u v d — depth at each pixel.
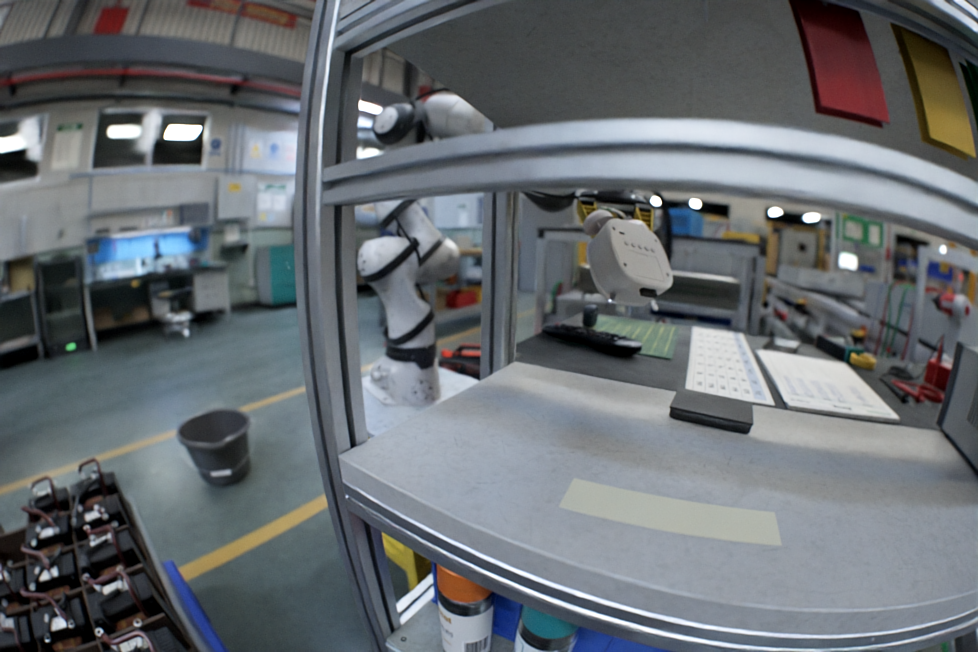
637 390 0.467
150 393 1.917
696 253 2.803
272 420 1.821
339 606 0.783
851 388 0.394
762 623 0.128
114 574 0.229
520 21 0.234
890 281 2.818
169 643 0.207
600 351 0.646
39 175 1.861
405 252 0.776
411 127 0.770
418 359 0.848
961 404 0.167
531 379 0.511
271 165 4.953
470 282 8.283
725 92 0.262
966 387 0.161
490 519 0.239
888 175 0.083
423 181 0.210
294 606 0.747
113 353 2.620
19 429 0.962
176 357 2.698
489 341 0.562
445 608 0.325
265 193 4.966
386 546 0.817
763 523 0.196
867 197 0.089
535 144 0.169
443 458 0.316
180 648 0.220
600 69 0.287
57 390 1.601
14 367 1.718
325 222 0.271
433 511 0.252
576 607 0.208
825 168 0.104
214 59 3.159
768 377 0.491
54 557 0.199
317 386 0.316
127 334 3.360
